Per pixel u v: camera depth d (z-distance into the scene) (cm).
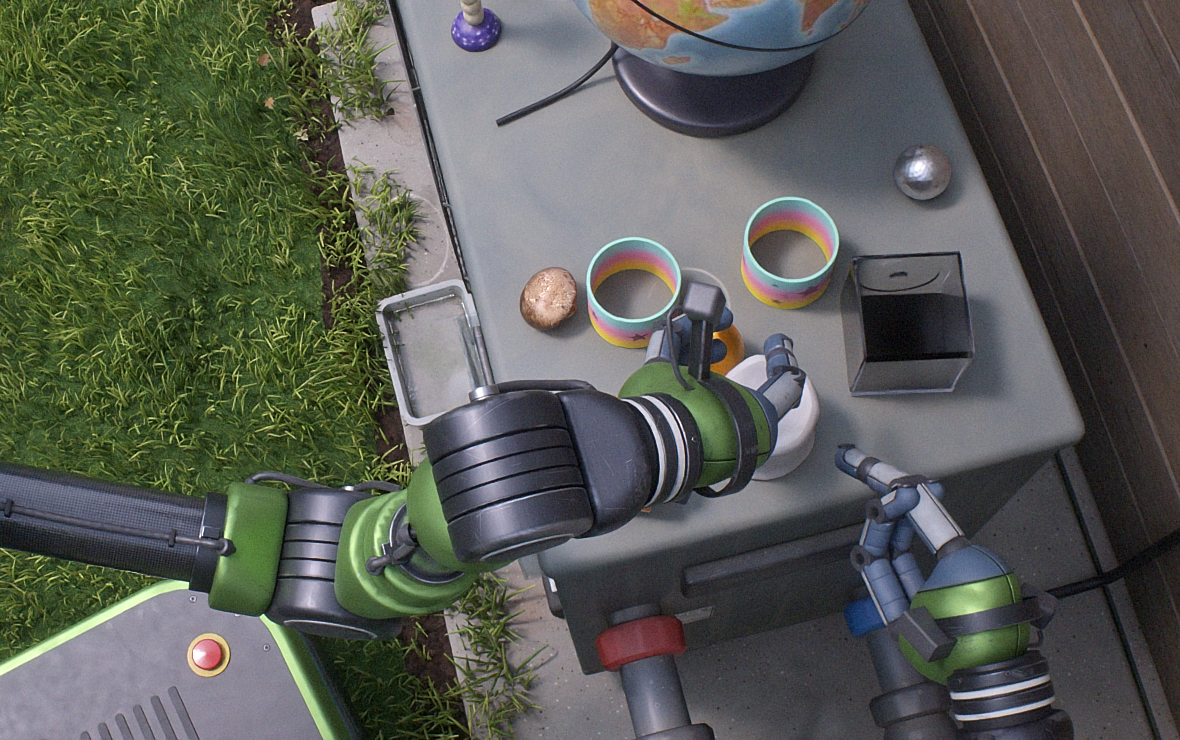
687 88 110.8
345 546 93.7
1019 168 160.3
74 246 201.2
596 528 71.0
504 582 172.6
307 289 194.1
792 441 93.5
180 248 200.2
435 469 70.8
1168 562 142.9
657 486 72.2
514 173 113.1
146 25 214.4
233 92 208.5
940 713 135.2
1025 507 163.8
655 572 110.3
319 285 194.0
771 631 164.3
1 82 217.4
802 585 132.6
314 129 201.1
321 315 192.3
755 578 113.5
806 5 87.6
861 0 90.4
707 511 100.1
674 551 104.3
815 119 110.0
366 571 92.6
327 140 201.4
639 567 107.1
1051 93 145.8
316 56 204.6
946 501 109.8
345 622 97.2
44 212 206.8
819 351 103.0
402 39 145.6
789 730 159.5
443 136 115.7
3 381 195.8
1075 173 144.9
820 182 108.0
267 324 193.2
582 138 113.2
